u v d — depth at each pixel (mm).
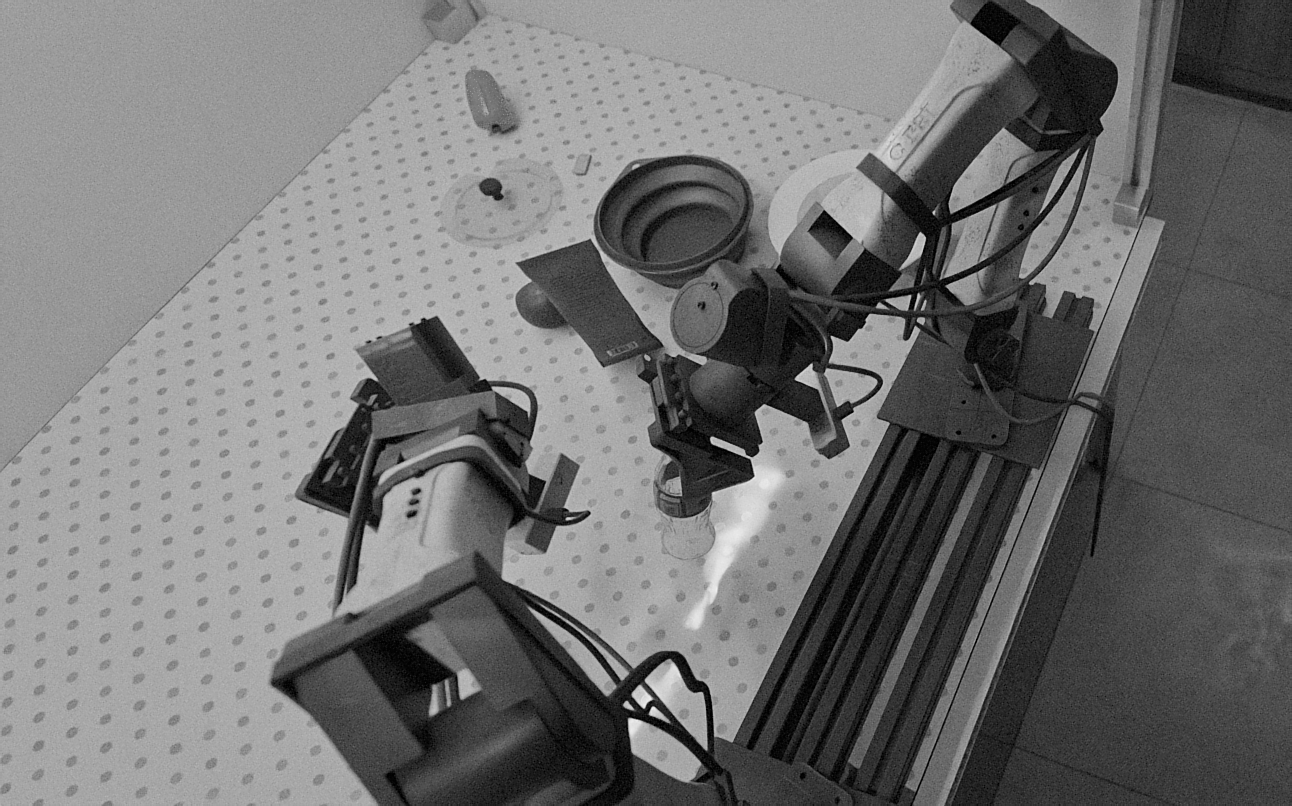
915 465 985
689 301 635
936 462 956
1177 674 1662
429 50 1299
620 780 483
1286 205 2205
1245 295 2073
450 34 1291
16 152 907
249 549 938
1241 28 2187
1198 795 1564
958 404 971
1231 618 1714
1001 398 975
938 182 680
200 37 1034
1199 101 2370
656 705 684
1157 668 1667
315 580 923
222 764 838
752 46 1216
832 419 783
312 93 1169
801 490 982
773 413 1027
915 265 1130
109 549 935
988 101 652
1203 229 2163
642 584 929
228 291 1092
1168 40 954
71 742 844
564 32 1317
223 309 1079
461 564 417
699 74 1286
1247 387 1956
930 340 1021
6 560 926
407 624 428
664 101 1259
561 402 1028
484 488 544
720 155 1212
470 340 1065
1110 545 1779
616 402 1030
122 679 873
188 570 926
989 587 935
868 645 870
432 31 1294
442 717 426
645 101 1258
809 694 871
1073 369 1006
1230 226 2169
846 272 663
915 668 853
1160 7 934
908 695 846
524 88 1266
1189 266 2109
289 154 1165
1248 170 2257
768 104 1260
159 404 1016
